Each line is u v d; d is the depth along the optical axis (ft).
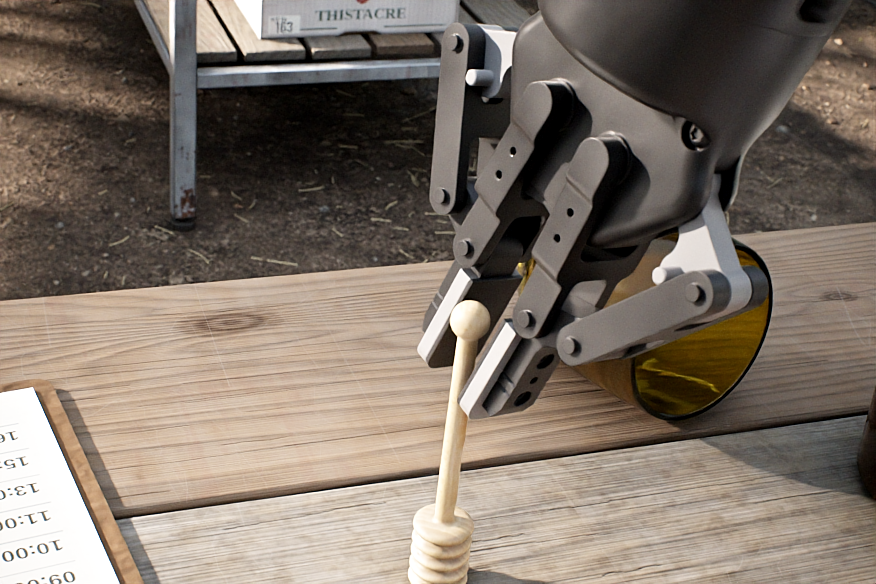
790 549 1.778
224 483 1.794
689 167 1.283
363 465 1.849
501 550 1.729
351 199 8.370
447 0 8.028
